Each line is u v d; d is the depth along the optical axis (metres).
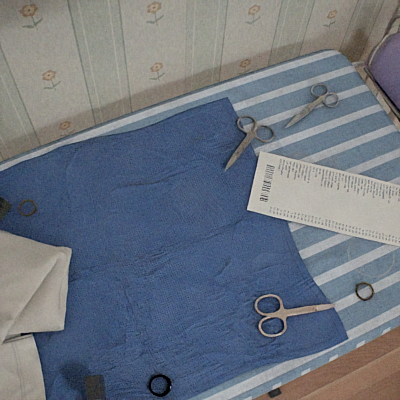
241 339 0.558
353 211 0.617
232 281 0.581
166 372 0.542
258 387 0.541
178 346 0.552
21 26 0.510
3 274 0.544
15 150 0.687
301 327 0.564
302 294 0.578
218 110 0.662
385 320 0.571
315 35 0.744
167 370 0.543
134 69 0.650
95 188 0.616
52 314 0.540
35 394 0.522
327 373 1.404
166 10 0.580
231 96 0.672
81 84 0.632
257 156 0.641
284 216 0.609
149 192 0.617
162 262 0.586
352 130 0.661
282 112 0.666
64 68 0.594
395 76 0.665
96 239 0.593
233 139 0.646
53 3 0.502
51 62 0.575
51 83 0.606
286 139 0.651
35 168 0.621
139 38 0.604
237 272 0.585
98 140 0.640
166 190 0.619
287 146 0.648
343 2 0.698
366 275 0.589
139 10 0.563
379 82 0.697
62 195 0.612
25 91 0.598
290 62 0.698
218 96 0.671
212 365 0.546
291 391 1.384
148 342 0.553
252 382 0.542
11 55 0.538
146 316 0.563
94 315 0.561
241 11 0.634
